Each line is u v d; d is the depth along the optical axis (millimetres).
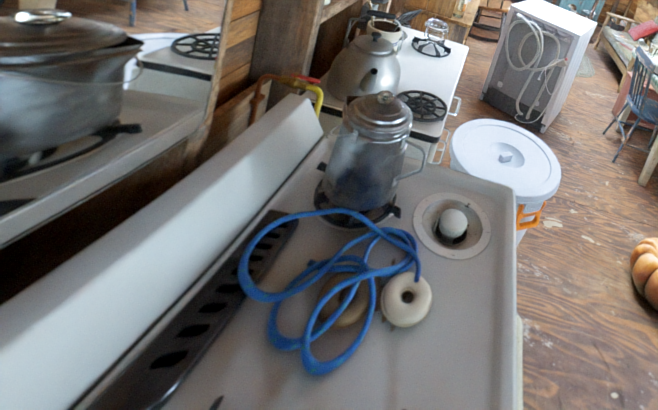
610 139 3517
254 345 659
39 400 599
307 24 1157
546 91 3174
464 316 761
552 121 3477
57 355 602
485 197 1060
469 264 861
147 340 648
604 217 2541
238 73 1146
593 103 4116
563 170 2863
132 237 658
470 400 668
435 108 1349
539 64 3170
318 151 1012
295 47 1175
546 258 2098
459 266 849
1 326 593
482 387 684
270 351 656
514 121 3270
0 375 578
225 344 658
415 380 665
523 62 3198
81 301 610
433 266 830
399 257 825
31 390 594
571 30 3057
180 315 666
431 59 1730
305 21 1155
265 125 910
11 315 599
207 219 725
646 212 2727
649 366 1809
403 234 863
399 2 2398
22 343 584
